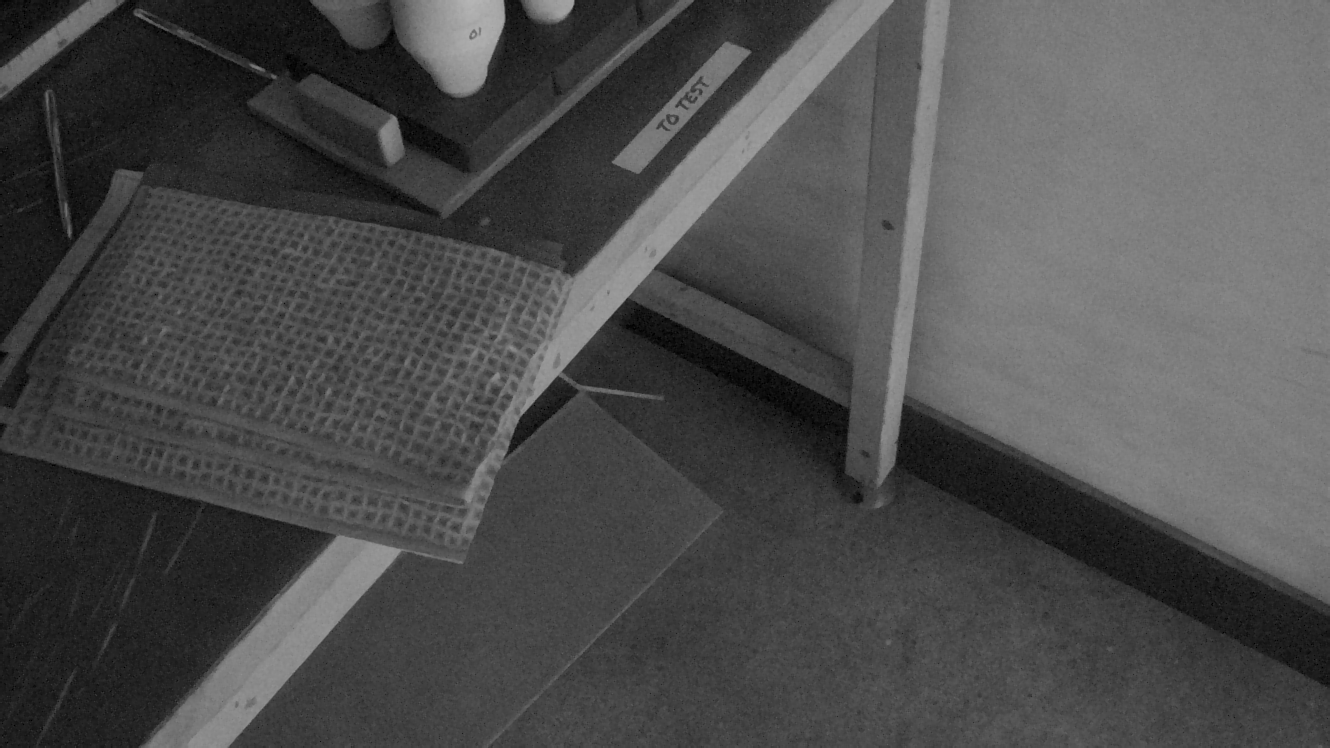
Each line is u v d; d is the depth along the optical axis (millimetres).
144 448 720
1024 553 1537
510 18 874
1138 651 1459
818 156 1360
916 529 1562
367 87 843
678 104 864
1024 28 1116
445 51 785
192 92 897
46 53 913
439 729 1193
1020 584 1514
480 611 1249
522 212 818
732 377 1682
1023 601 1502
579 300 802
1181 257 1178
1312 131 1019
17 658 660
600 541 1293
